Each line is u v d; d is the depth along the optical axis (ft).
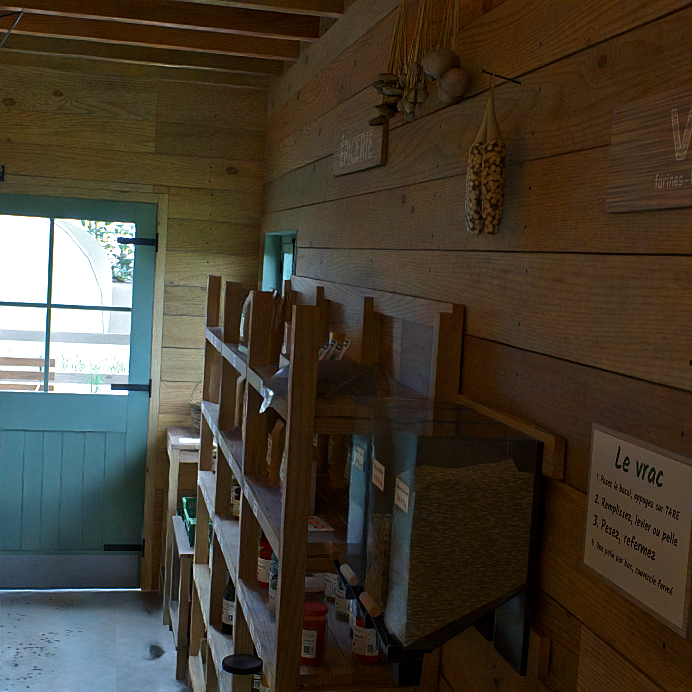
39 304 18.200
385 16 10.466
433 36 8.781
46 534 18.598
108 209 18.268
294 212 15.288
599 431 5.408
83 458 18.618
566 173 6.042
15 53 17.614
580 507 5.701
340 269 12.035
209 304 14.498
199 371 18.862
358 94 11.461
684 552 4.570
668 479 4.725
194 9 13.647
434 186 8.559
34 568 18.564
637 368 5.148
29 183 17.977
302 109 15.010
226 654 11.555
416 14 9.323
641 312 5.132
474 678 7.191
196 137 18.477
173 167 18.448
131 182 18.325
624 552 5.096
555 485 6.030
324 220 13.048
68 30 14.815
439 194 8.417
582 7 5.924
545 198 6.324
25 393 18.264
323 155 13.291
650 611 4.835
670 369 4.844
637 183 5.079
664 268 4.934
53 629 16.880
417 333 8.888
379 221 10.307
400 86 9.050
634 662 5.058
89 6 13.379
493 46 7.328
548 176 6.294
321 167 13.409
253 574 10.000
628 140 5.187
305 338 7.451
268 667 7.891
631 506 5.047
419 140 9.067
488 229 6.652
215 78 18.322
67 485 18.593
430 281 8.584
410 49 8.650
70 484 18.602
